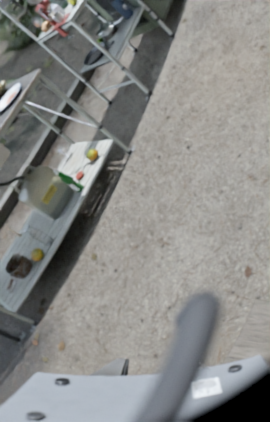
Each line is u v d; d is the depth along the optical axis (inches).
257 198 45.76
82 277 65.78
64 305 62.69
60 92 81.08
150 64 109.22
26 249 78.91
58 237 72.80
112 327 49.09
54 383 3.78
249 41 73.46
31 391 3.52
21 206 112.54
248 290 34.99
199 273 44.74
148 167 76.07
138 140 86.92
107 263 63.55
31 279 68.04
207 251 46.82
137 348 41.46
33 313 67.37
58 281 70.44
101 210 78.60
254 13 77.88
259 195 45.80
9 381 52.94
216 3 97.61
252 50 70.60
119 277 58.00
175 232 55.77
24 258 72.04
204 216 52.89
